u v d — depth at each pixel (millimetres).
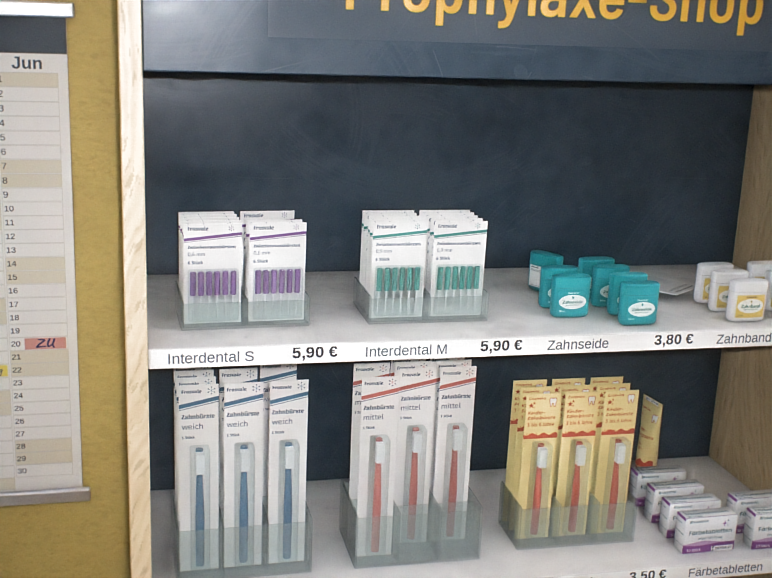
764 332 1304
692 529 1385
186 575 1296
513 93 1478
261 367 1331
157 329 1208
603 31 1152
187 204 1418
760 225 1547
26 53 1337
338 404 1538
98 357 1458
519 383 1401
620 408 1386
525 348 1238
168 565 1316
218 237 1200
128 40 1049
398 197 1479
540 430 1370
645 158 1545
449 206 1499
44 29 1335
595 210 1549
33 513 1494
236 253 1211
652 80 1179
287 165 1434
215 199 1425
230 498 1288
